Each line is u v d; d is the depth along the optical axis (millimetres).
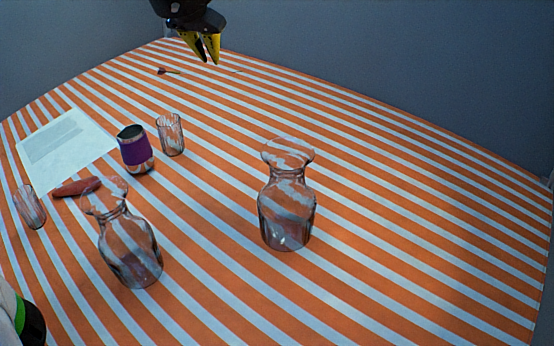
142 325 510
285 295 573
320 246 655
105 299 540
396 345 494
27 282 536
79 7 1152
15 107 1097
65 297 528
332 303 560
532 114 750
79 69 1316
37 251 601
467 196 760
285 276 602
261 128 956
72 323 489
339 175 811
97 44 1335
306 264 623
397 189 777
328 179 800
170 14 401
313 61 1181
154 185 775
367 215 716
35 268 566
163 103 1073
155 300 551
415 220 704
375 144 909
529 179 812
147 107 1056
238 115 1008
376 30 956
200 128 956
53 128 983
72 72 1290
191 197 748
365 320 533
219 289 578
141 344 483
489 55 759
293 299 567
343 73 1129
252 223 696
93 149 884
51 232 646
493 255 622
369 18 947
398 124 990
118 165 830
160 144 898
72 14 1141
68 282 555
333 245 656
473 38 766
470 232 674
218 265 616
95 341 472
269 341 506
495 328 493
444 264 614
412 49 914
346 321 533
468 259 619
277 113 1017
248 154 866
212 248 646
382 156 870
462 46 802
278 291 579
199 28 473
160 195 751
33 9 958
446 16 784
